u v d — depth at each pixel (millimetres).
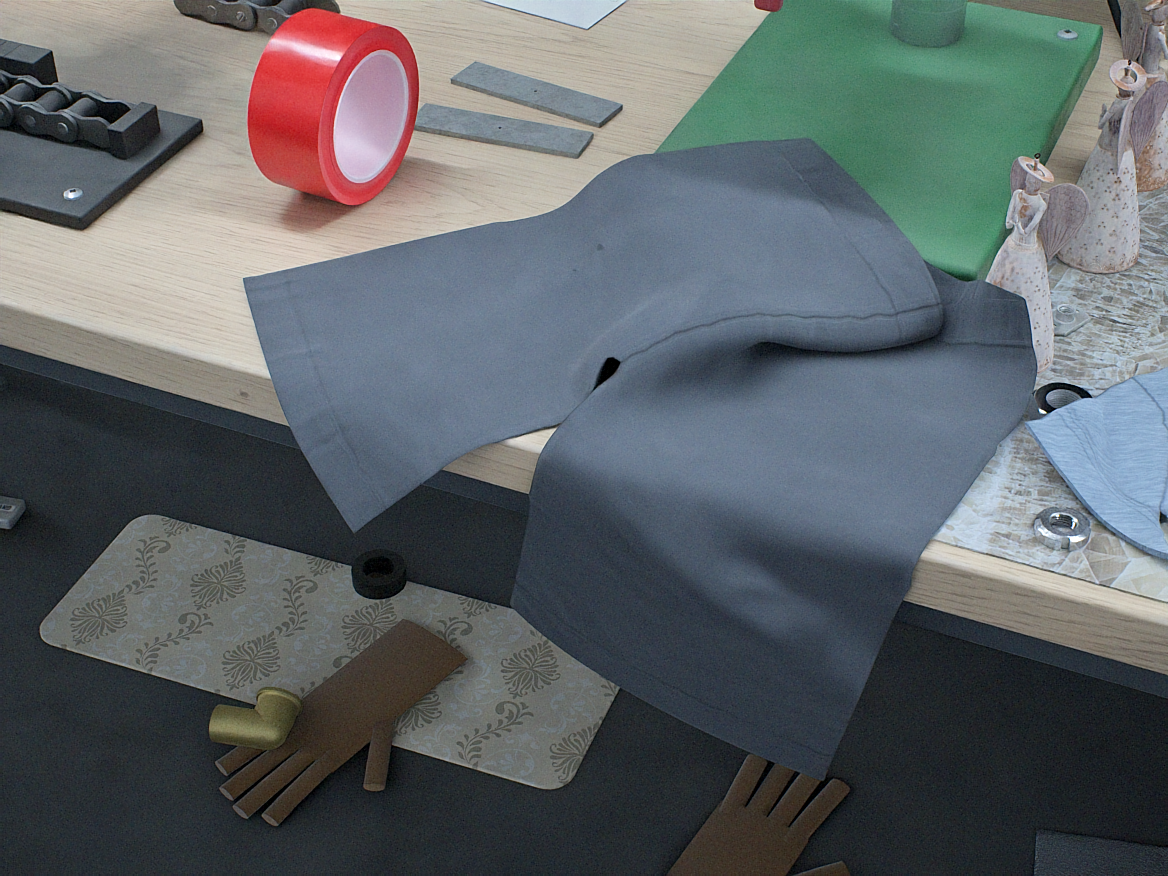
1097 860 1639
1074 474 957
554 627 1073
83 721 1777
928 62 1277
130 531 1981
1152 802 1693
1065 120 1255
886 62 1277
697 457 987
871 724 1768
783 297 1046
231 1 1396
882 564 942
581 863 1643
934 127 1208
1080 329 1082
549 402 1029
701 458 986
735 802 1681
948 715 1777
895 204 1135
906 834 1666
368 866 1642
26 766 1733
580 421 1002
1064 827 1671
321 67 1124
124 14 1408
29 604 1902
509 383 1042
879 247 1093
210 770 1728
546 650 1841
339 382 1044
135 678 1820
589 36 1376
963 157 1178
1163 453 985
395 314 1095
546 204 1194
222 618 1878
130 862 1646
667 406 1021
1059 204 1004
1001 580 925
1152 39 1155
